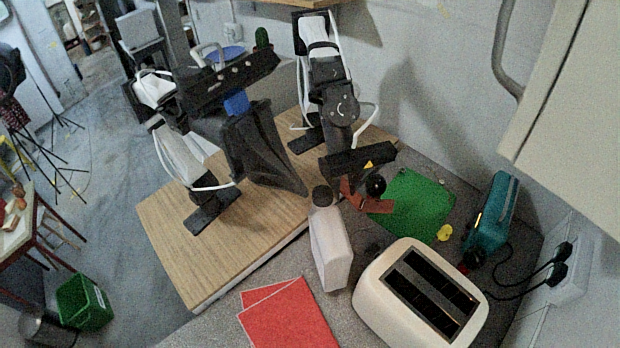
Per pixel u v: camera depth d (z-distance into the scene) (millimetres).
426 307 434
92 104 3537
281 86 1082
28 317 931
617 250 259
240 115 299
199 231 712
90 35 6070
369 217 763
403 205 781
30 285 1278
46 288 1430
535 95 149
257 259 668
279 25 1117
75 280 1253
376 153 430
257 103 312
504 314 520
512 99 559
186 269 640
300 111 1084
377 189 671
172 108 376
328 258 476
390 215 761
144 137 2663
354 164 422
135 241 1763
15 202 1024
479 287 583
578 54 107
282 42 1178
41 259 1609
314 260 686
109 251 1698
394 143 926
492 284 582
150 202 801
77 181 2266
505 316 516
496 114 621
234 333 559
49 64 2985
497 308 535
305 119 828
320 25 559
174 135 595
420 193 807
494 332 495
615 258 255
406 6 644
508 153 193
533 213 656
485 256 508
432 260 466
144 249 1716
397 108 908
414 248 486
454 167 844
